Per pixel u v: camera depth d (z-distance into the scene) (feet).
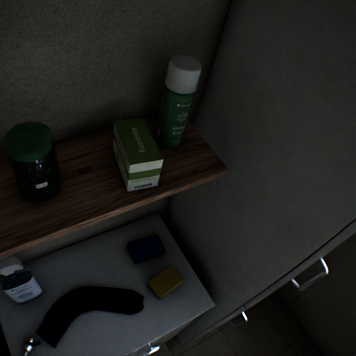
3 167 1.673
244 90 1.893
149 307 2.835
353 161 1.380
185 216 3.267
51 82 1.532
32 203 1.574
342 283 4.524
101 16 1.381
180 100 1.705
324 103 1.420
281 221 1.988
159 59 1.812
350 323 4.554
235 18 1.724
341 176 1.470
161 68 1.881
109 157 1.884
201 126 2.459
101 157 1.871
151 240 3.184
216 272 3.054
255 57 1.711
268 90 1.719
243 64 1.817
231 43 1.837
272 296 6.088
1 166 1.674
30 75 1.426
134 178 1.671
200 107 2.382
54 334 2.423
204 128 2.431
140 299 2.819
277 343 5.463
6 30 1.171
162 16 1.564
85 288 2.750
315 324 5.360
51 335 2.410
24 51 1.305
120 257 3.097
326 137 1.479
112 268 3.005
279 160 1.833
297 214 1.837
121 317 2.720
